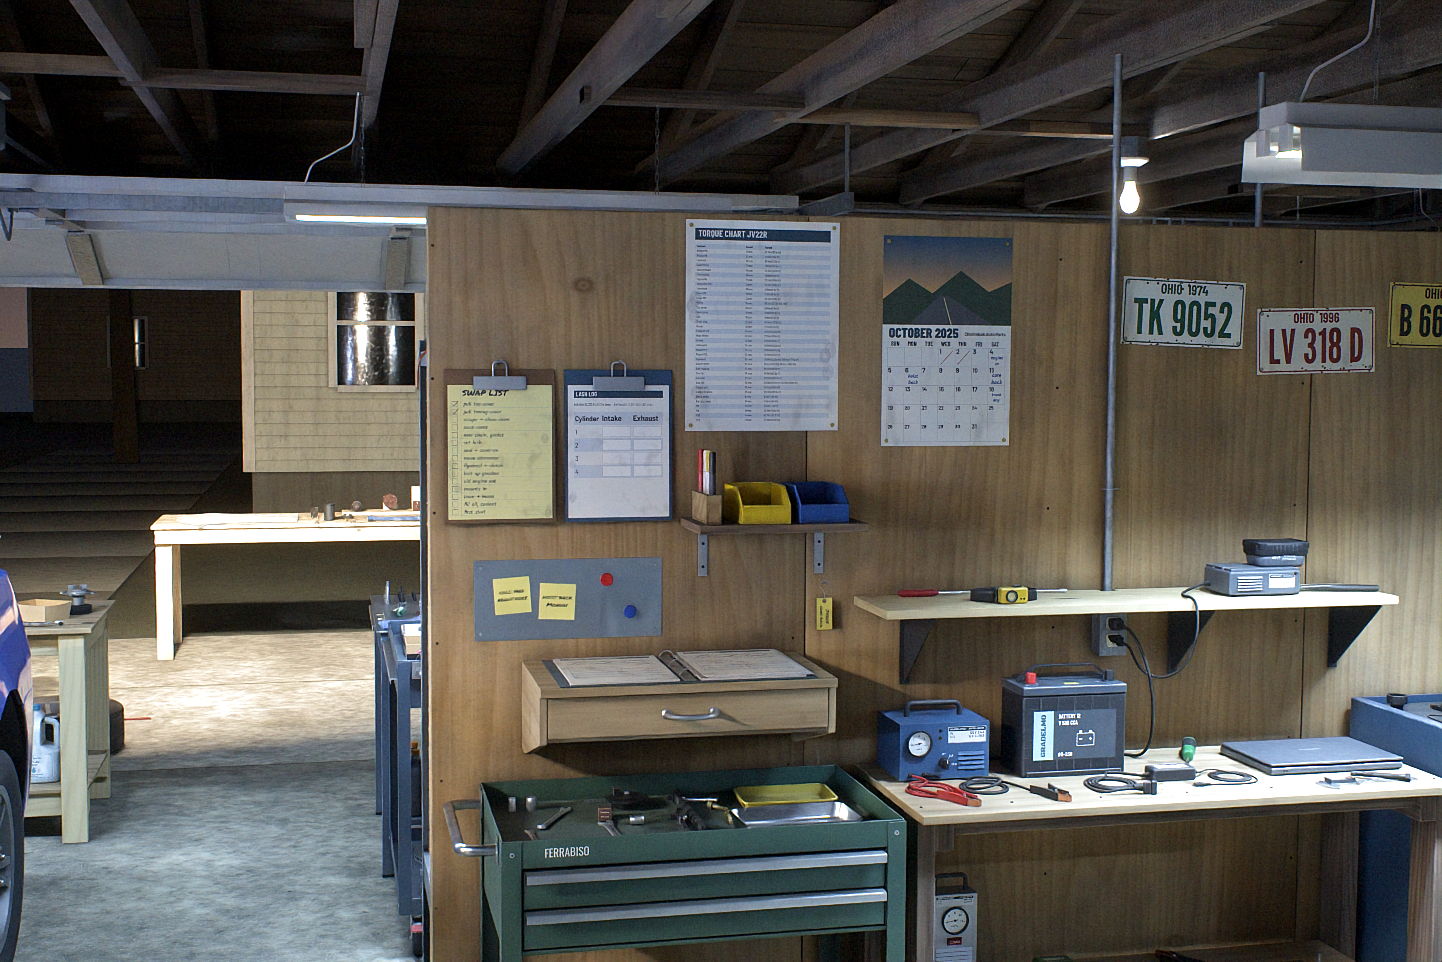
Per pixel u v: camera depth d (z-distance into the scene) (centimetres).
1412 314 403.4
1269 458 397.7
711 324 365.6
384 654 556.1
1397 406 404.3
